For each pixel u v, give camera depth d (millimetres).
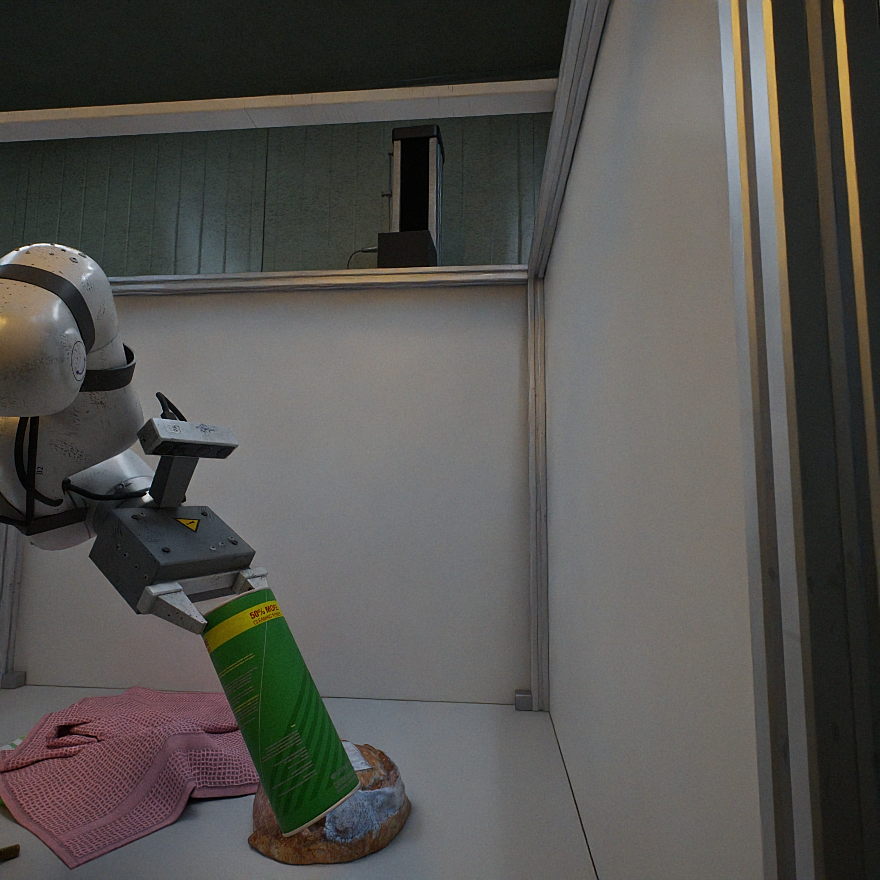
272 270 1994
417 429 1104
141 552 474
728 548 250
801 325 145
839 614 136
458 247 1919
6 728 904
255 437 1133
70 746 784
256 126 700
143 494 536
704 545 278
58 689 1095
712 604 268
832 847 131
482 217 1921
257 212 2026
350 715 973
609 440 497
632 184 416
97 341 443
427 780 745
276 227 2011
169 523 526
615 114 471
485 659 1045
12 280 368
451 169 1953
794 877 147
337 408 1124
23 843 601
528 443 1081
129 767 687
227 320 1166
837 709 134
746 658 233
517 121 1944
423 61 1901
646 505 380
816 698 135
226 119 688
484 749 842
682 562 309
